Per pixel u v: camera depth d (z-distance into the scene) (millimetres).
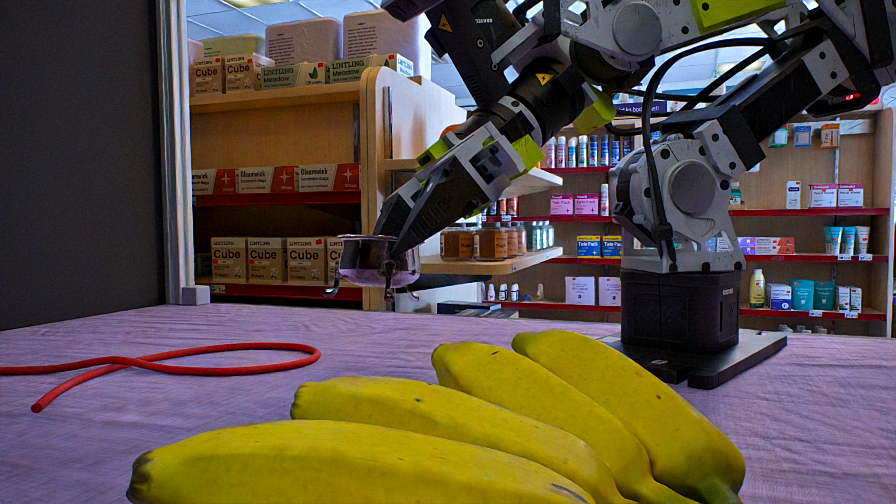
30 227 711
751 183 3509
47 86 728
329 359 530
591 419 186
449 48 467
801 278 3449
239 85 1961
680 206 490
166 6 867
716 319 491
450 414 171
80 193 770
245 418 373
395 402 172
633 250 564
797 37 571
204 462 129
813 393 416
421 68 1928
